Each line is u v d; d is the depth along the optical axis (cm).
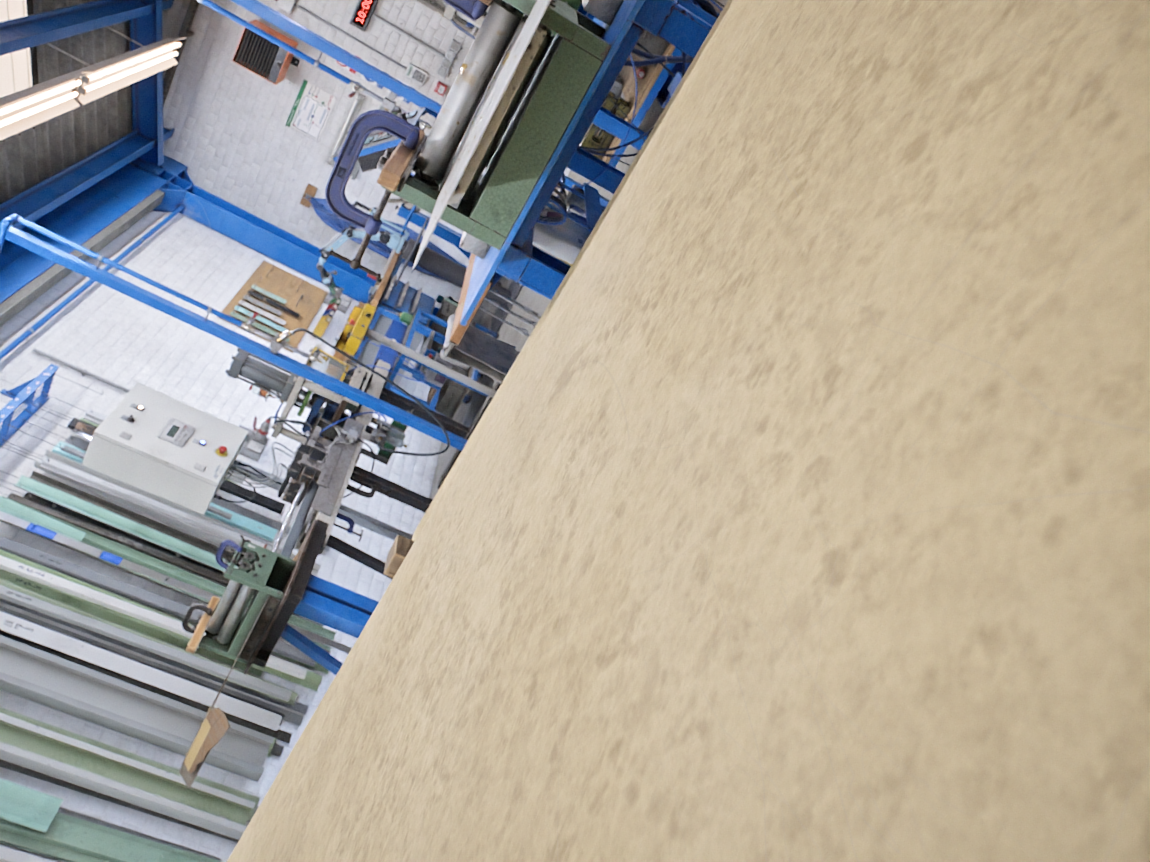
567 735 21.5
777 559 16.6
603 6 147.5
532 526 32.0
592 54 135.4
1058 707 10.1
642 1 132.1
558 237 246.9
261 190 790.1
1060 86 15.2
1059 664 10.3
